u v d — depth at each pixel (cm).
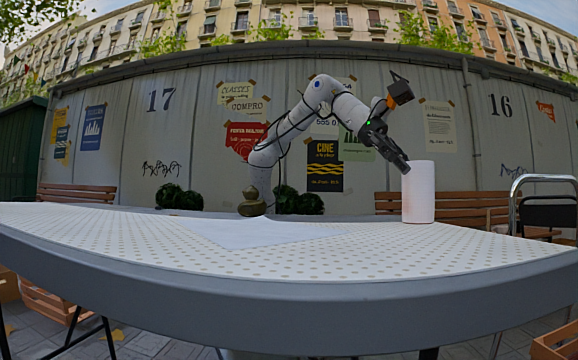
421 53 217.3
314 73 227.7
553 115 201.1
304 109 64.0
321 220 57.2
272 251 23.6
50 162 249.3
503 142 206.1
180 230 33.3
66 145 248.0
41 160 246.6
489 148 207.2
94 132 244.4
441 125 213.5
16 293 84.7
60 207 47.5
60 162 247.0
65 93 257.3
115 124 242.1
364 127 46.9
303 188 219.0
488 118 209.7
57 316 81.3
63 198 218.5
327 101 62.6
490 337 85.5
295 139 223.3
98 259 15.6
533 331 75.7
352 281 15.0
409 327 12.2
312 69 228.2
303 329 12.7
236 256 21.0
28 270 14.7
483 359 71.1
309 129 223.2
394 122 217.6
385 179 213.9
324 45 223.0
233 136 228.1
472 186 205.9
